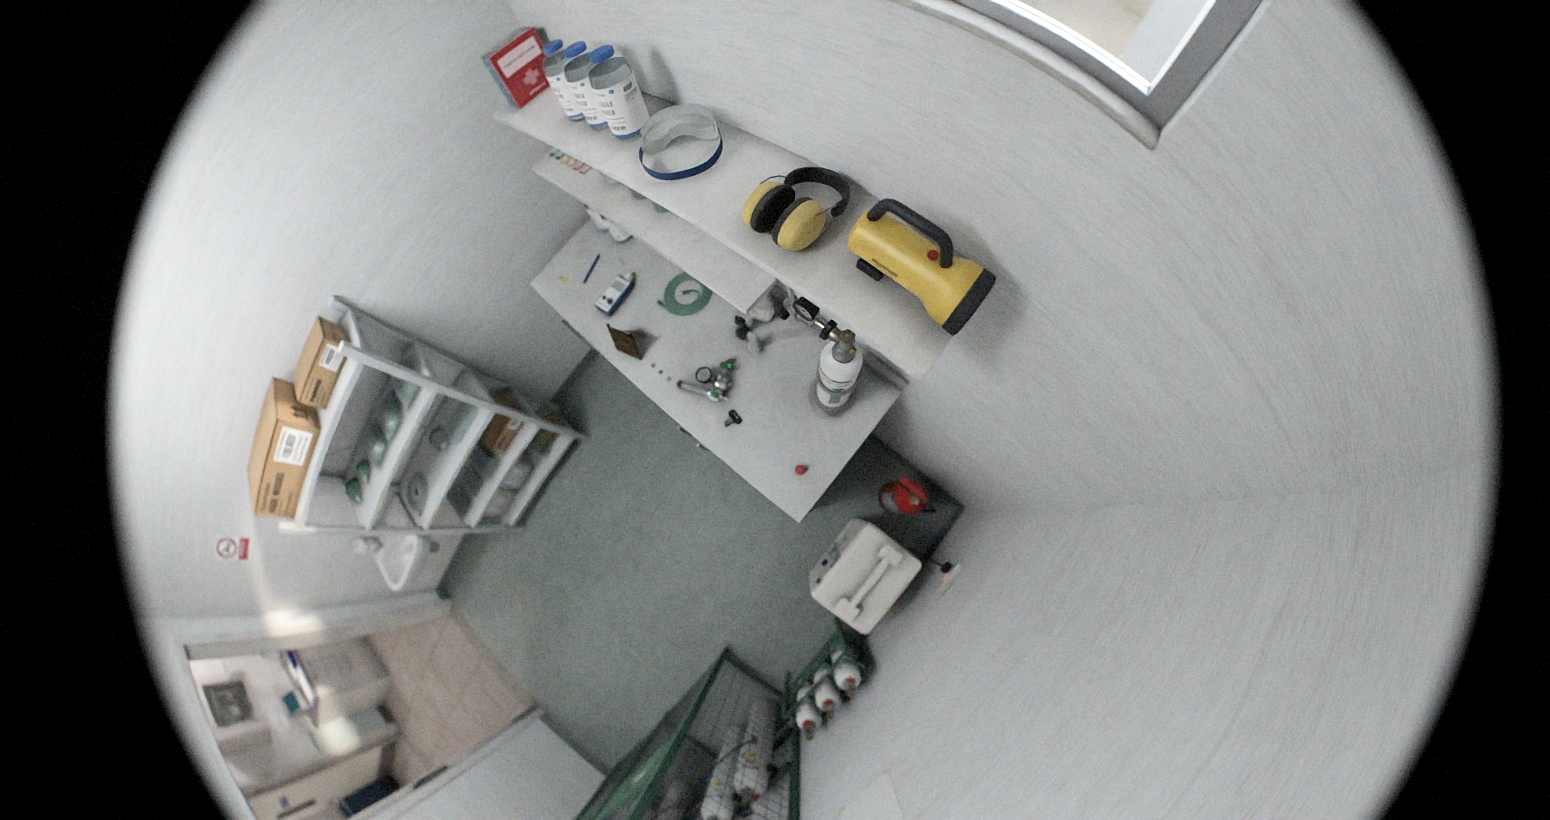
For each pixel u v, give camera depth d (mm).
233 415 335
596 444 2152
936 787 679
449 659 1860
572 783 1454
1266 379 301
